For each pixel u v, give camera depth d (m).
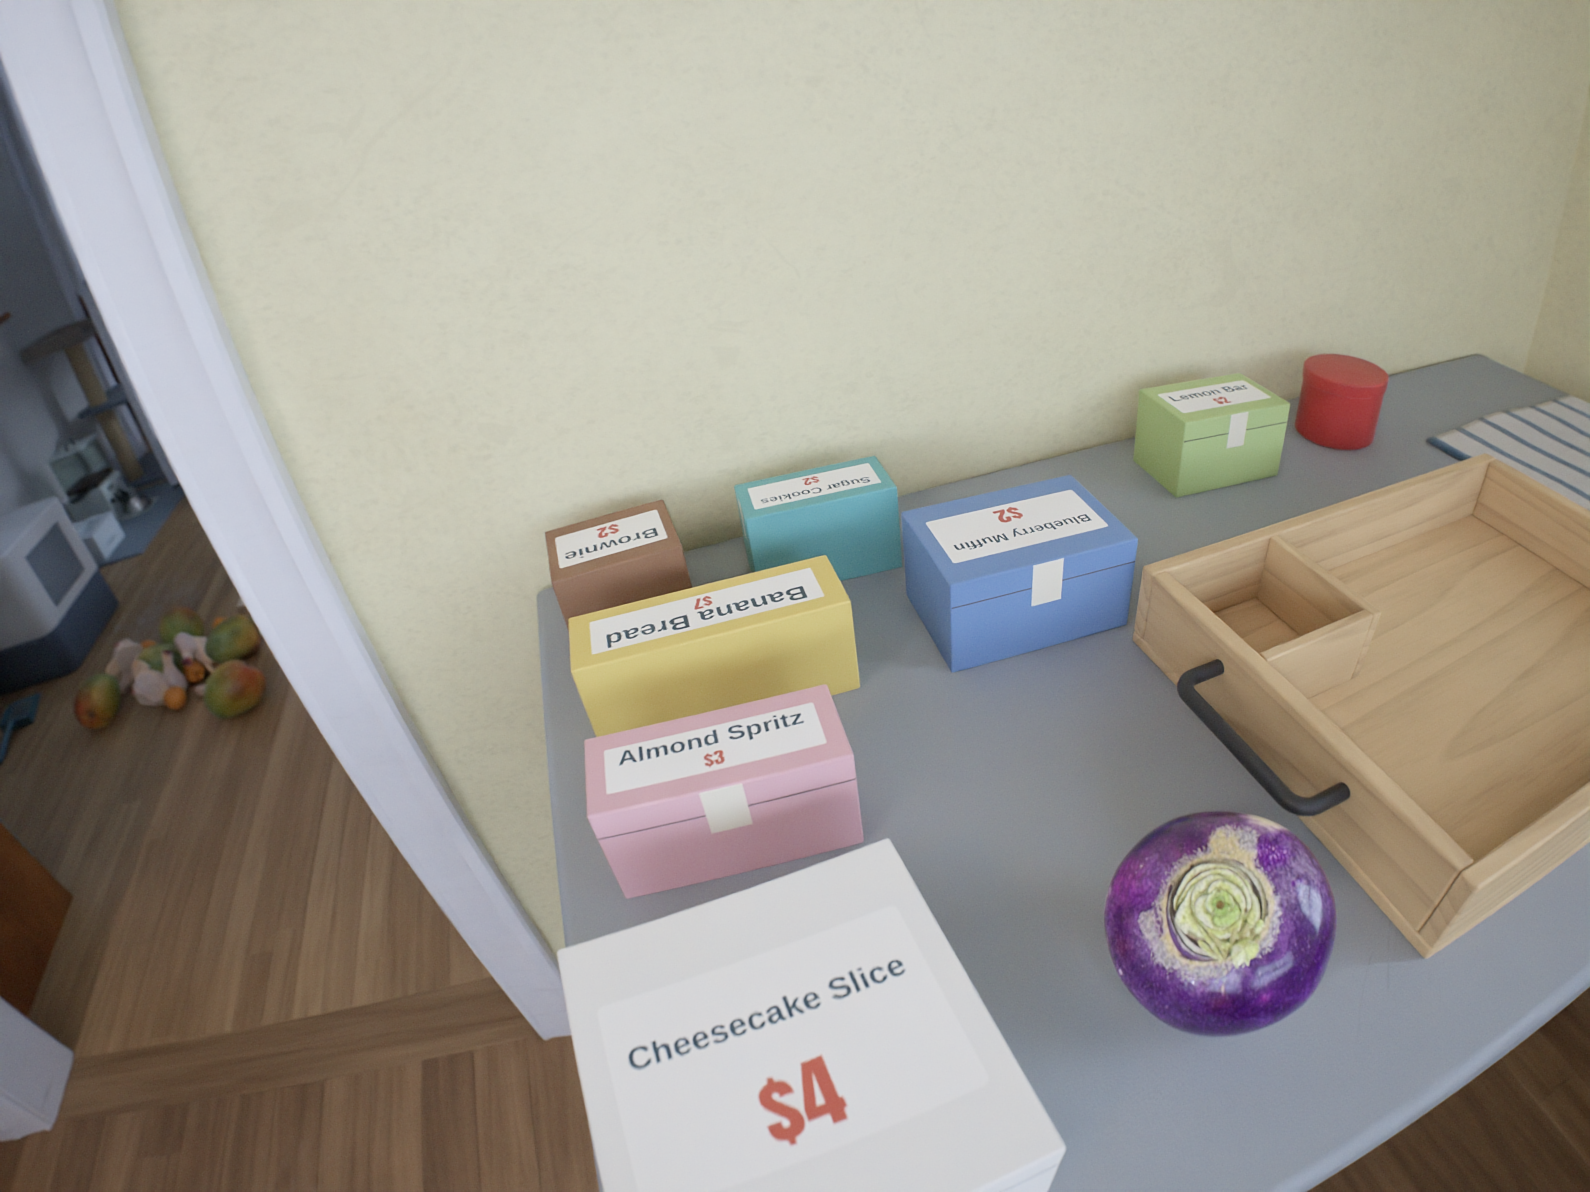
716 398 0.675
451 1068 1.050
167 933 1.259
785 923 0.339
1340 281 0.794
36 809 1.547
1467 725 0.437
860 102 0.578
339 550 0.644
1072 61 0.599
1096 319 0.736
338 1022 1.115
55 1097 0.968
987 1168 0.245
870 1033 0.293
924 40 0.564
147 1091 1.002
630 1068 0.290
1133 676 0.536
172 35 0.415
